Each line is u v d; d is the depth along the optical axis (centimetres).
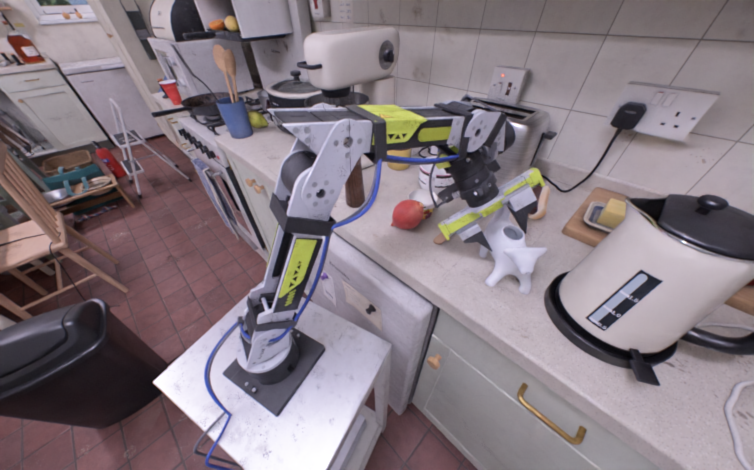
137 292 163.8
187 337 141.1
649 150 61.9
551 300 45.4
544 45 65.8
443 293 49.8
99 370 93.1
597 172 71.2
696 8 48.3
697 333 36.1
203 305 155.7
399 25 89.7
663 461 32.8
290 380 47.8
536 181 43.8
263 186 100.4
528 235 61.0
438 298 50.3
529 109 67.8
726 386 37.1
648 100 55.7
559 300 44.6
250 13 103.4
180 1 125.2
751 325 43.6
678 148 58.5
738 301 45.1
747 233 27.6
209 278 170.6
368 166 85.4
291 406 46.1
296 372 48.8
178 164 291.7
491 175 42.9
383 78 82.4
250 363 41.6
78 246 196.5
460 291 50.0
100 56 318.6
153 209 229.3
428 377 79.4
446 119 32.4
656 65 54.9
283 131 108.1
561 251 57.0
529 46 68.0
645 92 55.4
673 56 52.8
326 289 89.2
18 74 253.5
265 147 100.8
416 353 65.9
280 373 45.9
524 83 72.0
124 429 111.2
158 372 117.7
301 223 30.4
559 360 40.3
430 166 76.4
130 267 179.5
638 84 56.1
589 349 40.0
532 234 61.2
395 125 28.8
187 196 243.3
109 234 205.8
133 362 103.7
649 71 55.9
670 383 37.6
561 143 73.7
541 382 44.5
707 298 29.9
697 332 36.2
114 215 224.2
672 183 62.0
